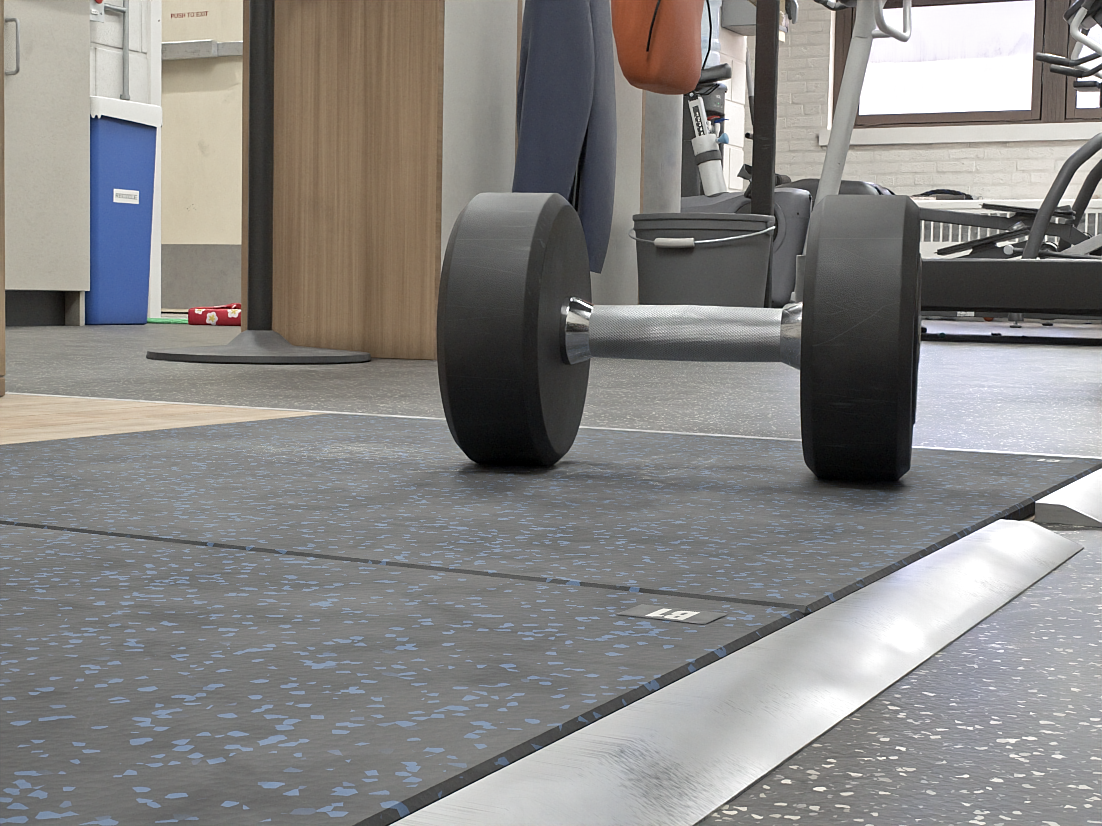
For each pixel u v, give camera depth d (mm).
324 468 945
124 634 487
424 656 465
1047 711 460
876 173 9578
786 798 375
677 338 947
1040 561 705
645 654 473
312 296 2780
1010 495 879
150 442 1081
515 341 904
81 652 462
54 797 331
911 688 484
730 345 942
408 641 485
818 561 646
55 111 4274
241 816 322
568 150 2753
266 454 1018
